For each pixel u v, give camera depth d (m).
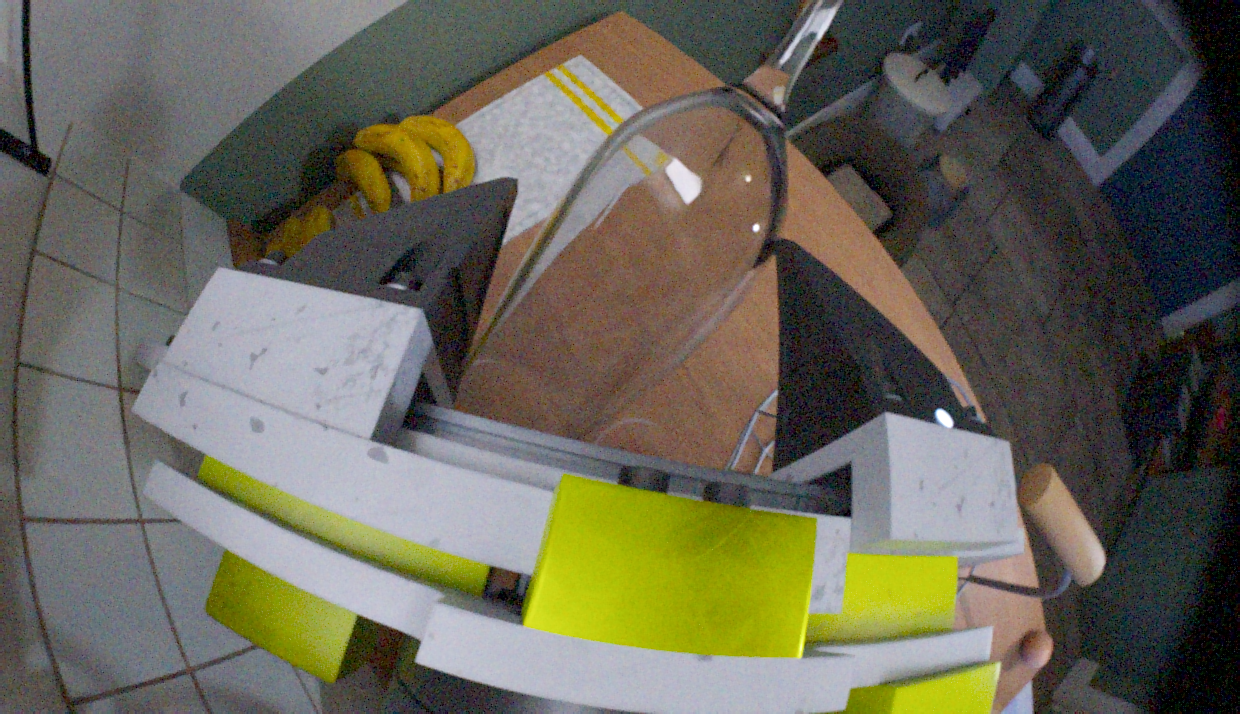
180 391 0.056
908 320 0.294
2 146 0.186
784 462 0.077
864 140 0.988
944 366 0.269
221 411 0.054
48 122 0.250
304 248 0.078
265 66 0.394
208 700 0.163
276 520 0.054
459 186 0.455
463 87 0.558
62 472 0.168
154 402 0.055
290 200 0.583
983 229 0.893
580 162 0.444
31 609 0.109
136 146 0.376
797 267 0.087
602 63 0.479
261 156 0.495
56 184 0.242
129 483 0.213
